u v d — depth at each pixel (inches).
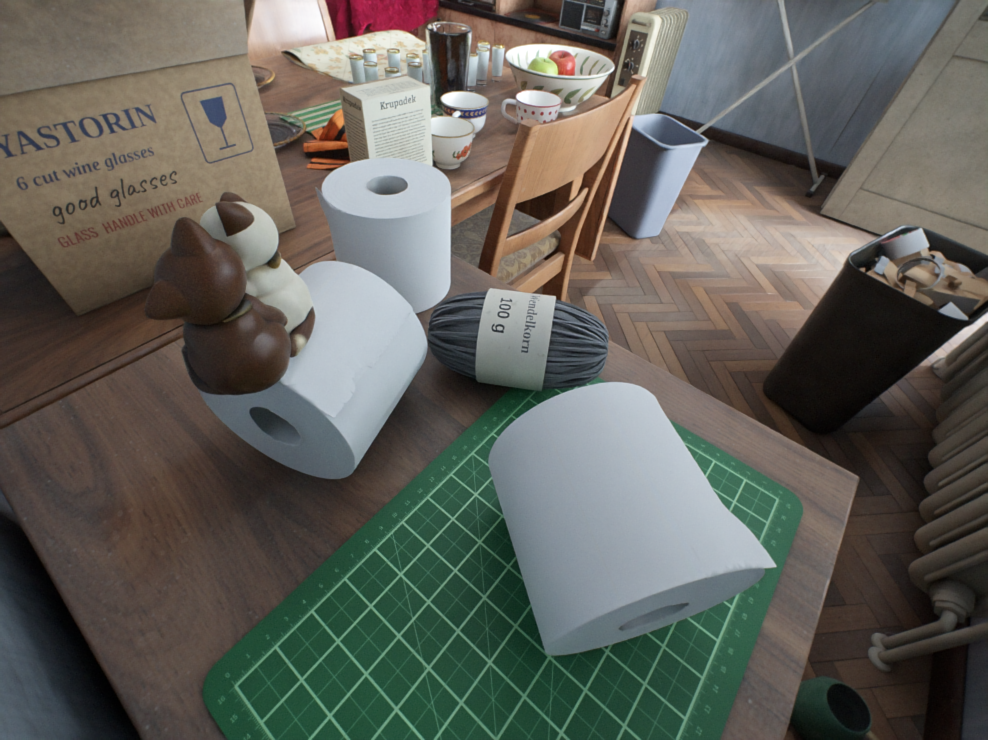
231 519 12.52
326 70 42.02
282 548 12.08
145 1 14.80
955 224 78.61
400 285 17.26
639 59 96.73
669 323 66.47
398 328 12.72
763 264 78.31
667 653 10.87
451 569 11.88
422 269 17.17
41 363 17.34
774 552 12.67
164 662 10.26
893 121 76.87
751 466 14.62
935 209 79.49
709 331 65.79
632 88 33.25
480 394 15.97
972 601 34.59
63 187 16.58
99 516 12.37
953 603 34.59
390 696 10.01
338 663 10.36
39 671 10.32
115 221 18.32
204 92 18.25
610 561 7.95
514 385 14.97
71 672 11.43
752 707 10.32
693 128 116.26
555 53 38.58
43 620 12.12
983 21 65.40
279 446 12.77
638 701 10.20
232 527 12.38
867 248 46.62
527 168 29.42
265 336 9.06
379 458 14.05
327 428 10.88
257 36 47.02
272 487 13.21
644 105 107.28
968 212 76.99
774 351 63.72
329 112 35.28
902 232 49.79
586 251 52.71
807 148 96.88
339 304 11.84
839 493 14.14
